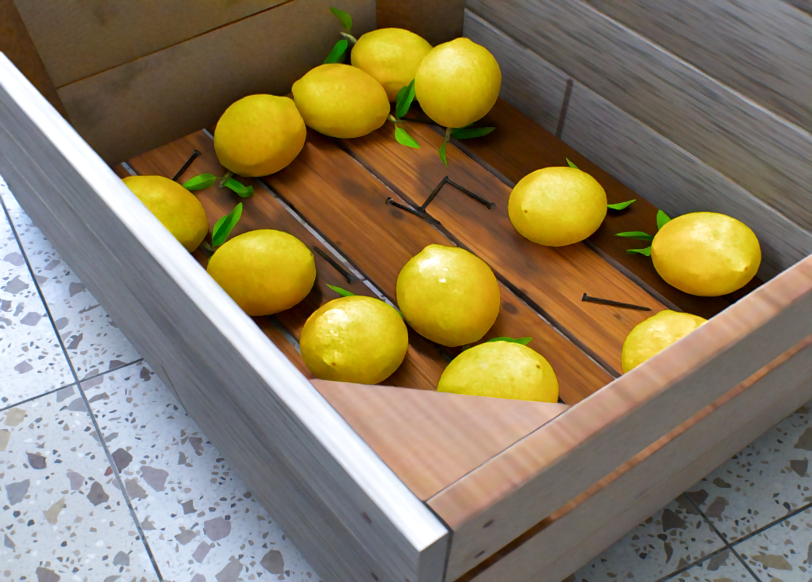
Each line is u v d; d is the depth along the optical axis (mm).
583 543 422
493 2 703
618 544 522
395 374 586
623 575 510
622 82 639
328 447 243
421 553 227
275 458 346
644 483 388
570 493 291
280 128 658
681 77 590
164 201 603
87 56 617
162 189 607
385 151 721
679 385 262
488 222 671
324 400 252
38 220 625
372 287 644
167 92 684
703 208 650
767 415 487
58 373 597
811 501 539
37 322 624
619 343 601
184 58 669
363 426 248
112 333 618
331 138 743
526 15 680
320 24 726
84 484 546
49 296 639
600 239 661
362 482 236
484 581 326
